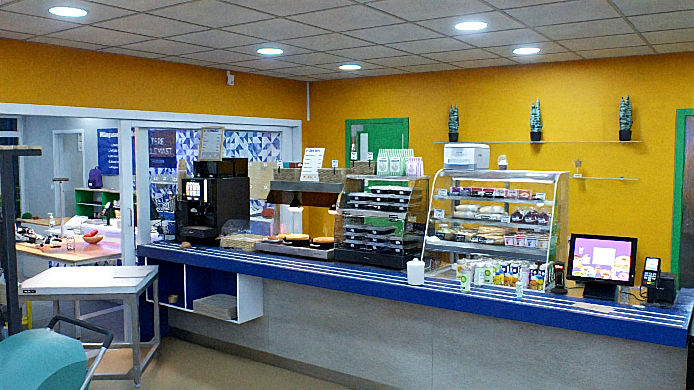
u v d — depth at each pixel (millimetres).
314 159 5001
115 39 4371
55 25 3849
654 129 5069
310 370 4570
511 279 3815
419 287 3656
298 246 4796
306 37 4314
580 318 3068
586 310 3124
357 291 3886
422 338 3979
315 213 7303
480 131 5995
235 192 5463
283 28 4005
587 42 4506
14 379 2143
